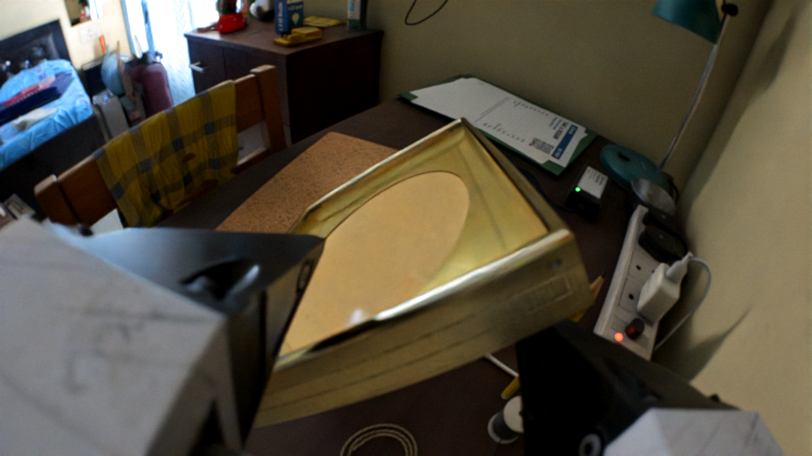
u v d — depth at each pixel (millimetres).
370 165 477
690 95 520
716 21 309
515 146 545
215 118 426
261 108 495
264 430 232
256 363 56
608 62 605
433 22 805
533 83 748
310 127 899
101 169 302
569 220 448
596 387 56
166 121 360
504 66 768
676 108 556
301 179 443
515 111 648
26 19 1397
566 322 88
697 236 435
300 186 433
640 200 447
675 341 346
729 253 300
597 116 692
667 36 487
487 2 690
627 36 544
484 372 290
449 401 269
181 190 434
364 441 237
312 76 804
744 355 189
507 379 286
